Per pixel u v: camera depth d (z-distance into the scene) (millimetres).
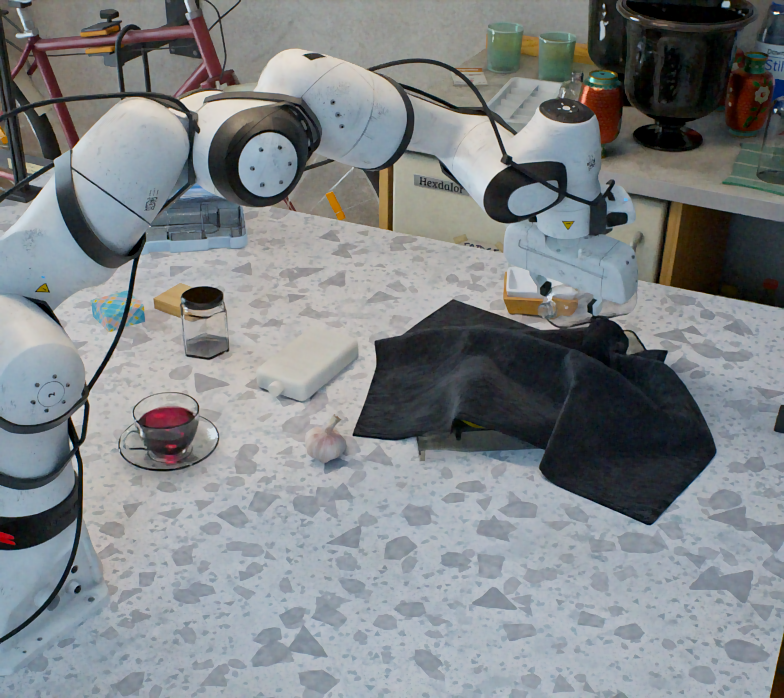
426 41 2869
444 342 1806
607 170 2143
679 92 2130
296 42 3038
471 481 1602
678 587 1429
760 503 1568
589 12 2386
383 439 1682
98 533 1504
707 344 1918
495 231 2331
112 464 1628
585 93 2124
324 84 1304
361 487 1589
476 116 1564
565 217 1560
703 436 1660
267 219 2310
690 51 2083
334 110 1314
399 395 1769
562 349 1702
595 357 1818
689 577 1444
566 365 1690
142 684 1290
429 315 1983
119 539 1494
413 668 1313
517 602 1403
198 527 1515
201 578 1434
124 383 1803
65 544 1350
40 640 1339
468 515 1540
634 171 2139
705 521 1535
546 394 1691
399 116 1361
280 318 1978
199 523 1522
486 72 2613
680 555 1478
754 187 2075
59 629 1347
